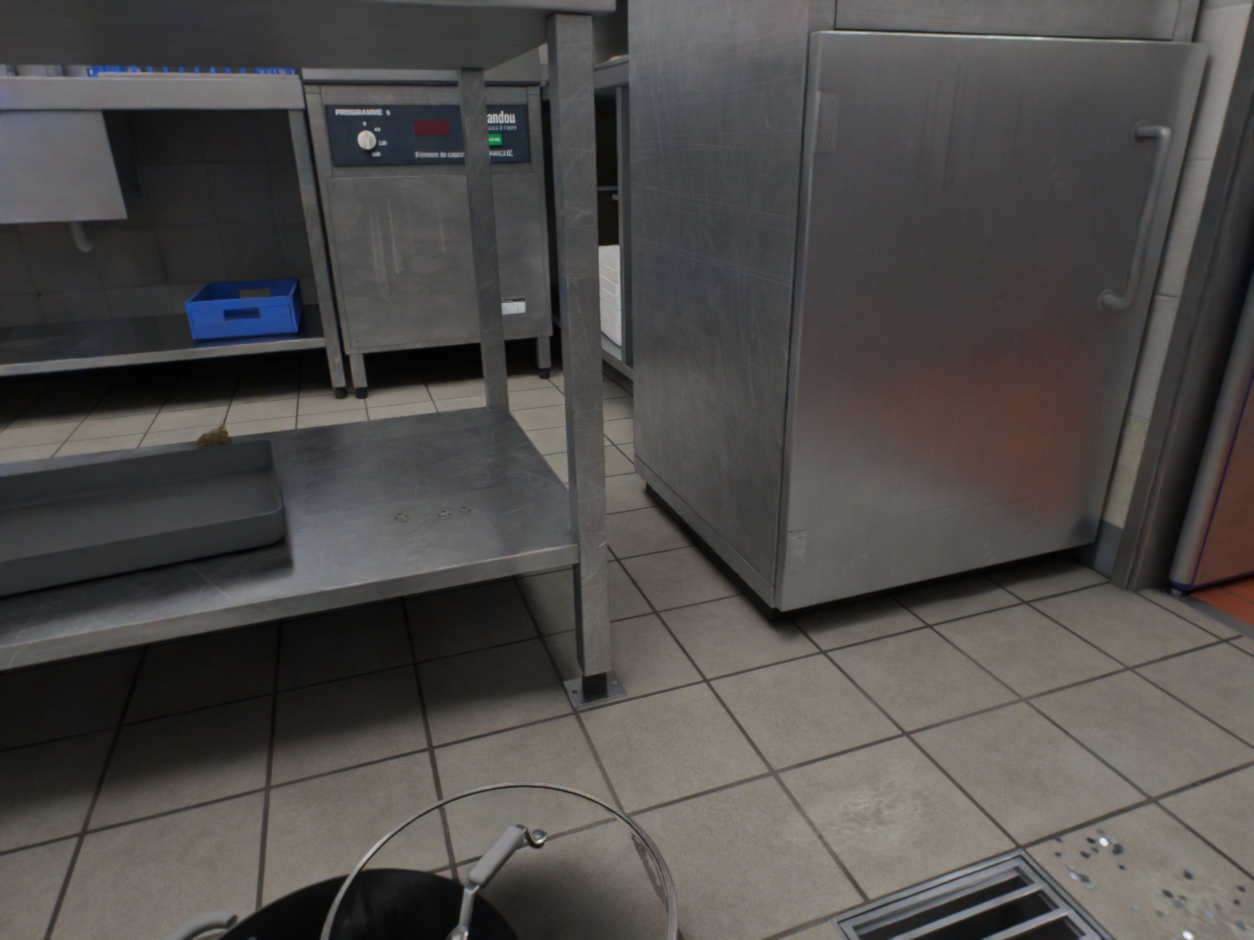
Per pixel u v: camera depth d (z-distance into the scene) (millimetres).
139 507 1173
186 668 1228
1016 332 1198
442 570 997
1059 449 1318
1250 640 1252
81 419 2391
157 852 906
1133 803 950
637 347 1677
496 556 1021
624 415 2344
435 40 1010
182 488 1236
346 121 2232
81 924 823
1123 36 1113
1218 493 1298
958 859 880
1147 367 1308
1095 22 1090
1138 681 1162
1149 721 1082
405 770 1019
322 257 2378
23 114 2018
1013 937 798
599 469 1017
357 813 954
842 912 822
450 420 1534
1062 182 1129
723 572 1477
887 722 1089
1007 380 1225
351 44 1034
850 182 1016
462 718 1110
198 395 2608
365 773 1015
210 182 2783
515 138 2398
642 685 1172
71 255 2721
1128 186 1172
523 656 1243
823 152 989
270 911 721
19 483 1178
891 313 1109
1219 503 1306
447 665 1225
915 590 1407
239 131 2759
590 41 835
